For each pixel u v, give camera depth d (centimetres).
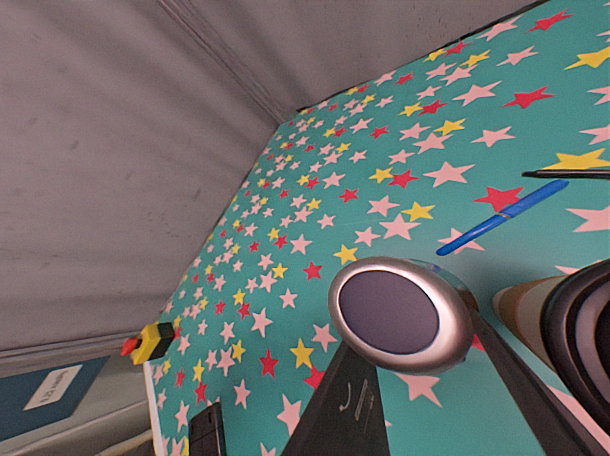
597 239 13.7
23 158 31.4
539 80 21.3
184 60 43.4
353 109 42.1
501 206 18.0
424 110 29.5
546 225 15.6
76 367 72.0
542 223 15.8
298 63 45.4
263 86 54.4
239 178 60.9
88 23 33.5
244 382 25.8
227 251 46.0
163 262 50.2
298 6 35.1
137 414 119.2
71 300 38.8
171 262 51.6
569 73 19.9
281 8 36.1
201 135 49.9
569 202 15.4
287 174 46.2
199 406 28.5
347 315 6.5
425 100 30.3
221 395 27.1
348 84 47.4
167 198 47.8
